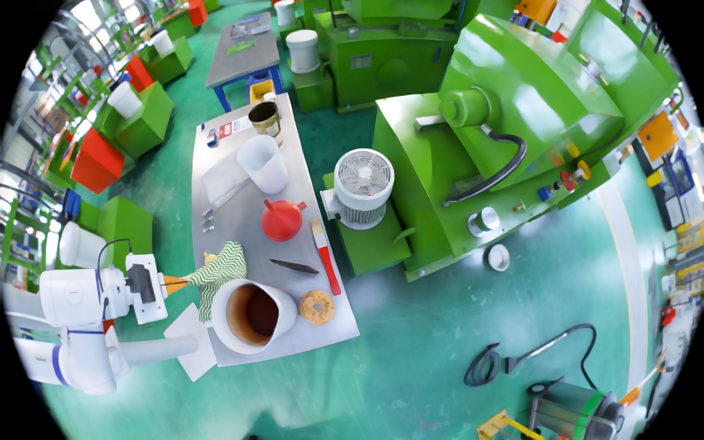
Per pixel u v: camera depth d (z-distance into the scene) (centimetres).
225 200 60.2
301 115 182.5
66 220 55.5
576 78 35.7
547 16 80.1
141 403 83.4
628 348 90.7
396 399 108.6
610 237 149.2
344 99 173.3
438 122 86.8
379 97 182.6
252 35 102.0
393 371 115.8
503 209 78.3
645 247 143.6
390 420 102.7
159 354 74.6
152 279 31.2
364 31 126.9
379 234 115.3
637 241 147.6
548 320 122.7
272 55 89.3
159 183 157.9
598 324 114.2
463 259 141.4
